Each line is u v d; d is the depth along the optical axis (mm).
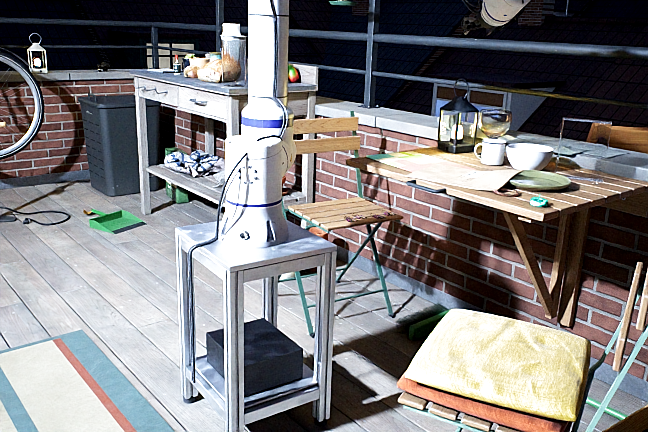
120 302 2746
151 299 2786
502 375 1227
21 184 4496
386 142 2924
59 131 4569
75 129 4636
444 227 2731
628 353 2172
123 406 2009
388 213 2535
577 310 2297
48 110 4486
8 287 2855
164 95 3477
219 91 2960
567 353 1320
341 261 3309
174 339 2448
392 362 2337
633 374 2170
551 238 2333
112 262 3186
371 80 3168
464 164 2165
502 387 1193
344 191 3216
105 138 4189
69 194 4353
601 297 2216
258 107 1865
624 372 1026
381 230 3047
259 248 1745
